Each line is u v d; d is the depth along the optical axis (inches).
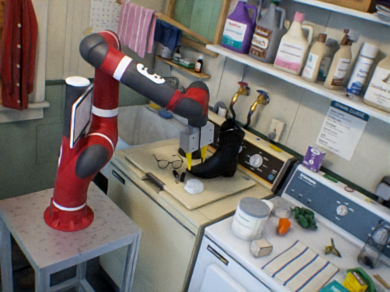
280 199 68.67
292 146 78.95
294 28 66.63
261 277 52.69
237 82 82.82
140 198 71.42
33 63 77.78
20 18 71.21
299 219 63.76
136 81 49.71
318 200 68.30
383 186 63.04
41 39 81.49
